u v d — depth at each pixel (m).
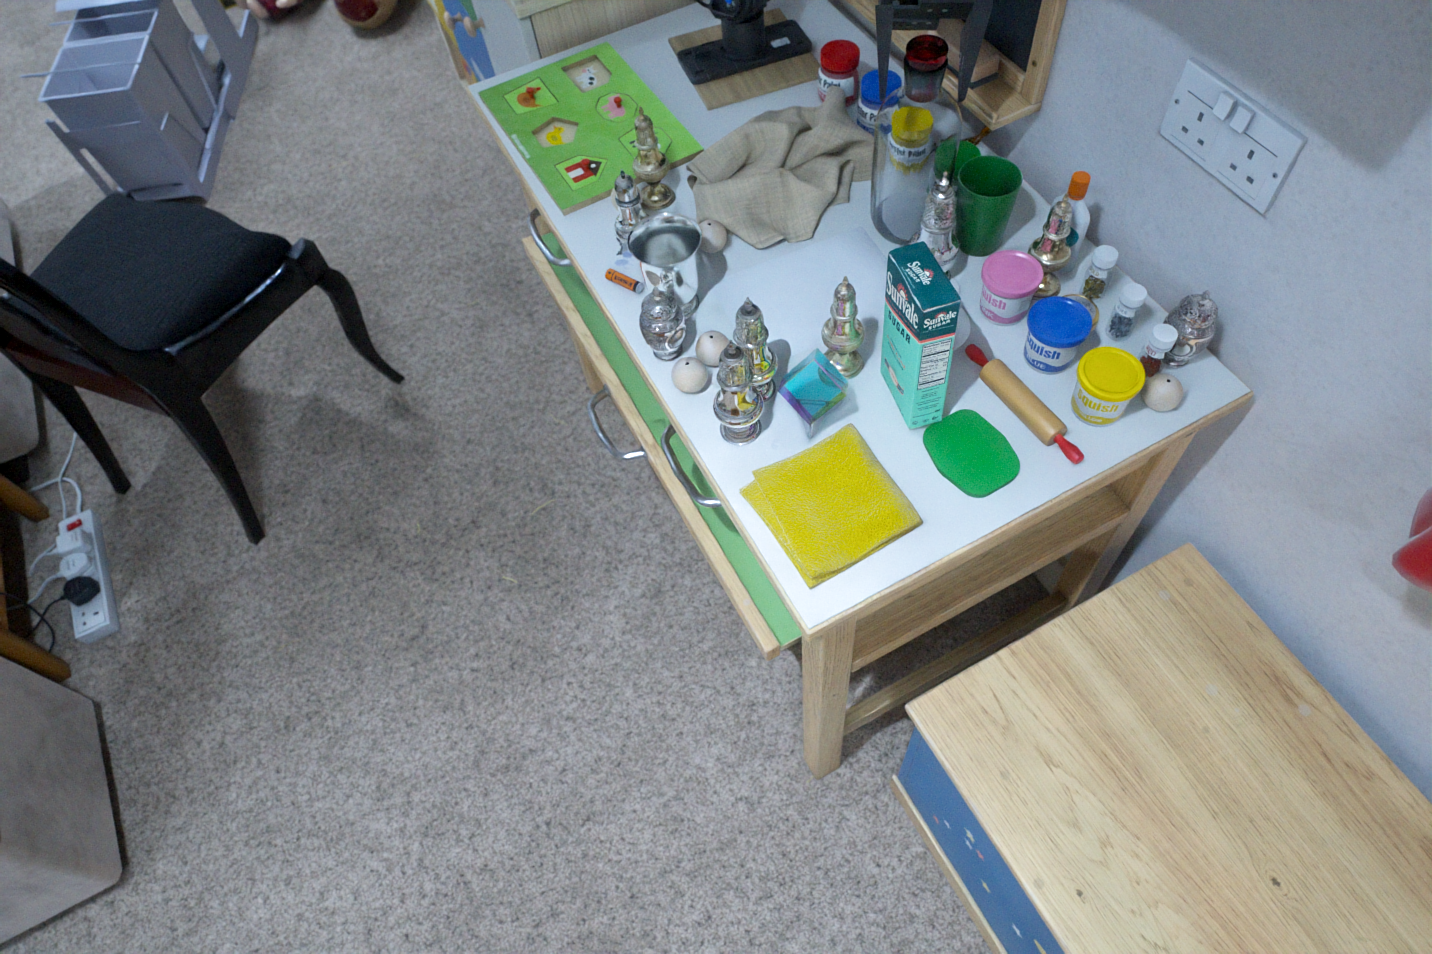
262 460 1.914
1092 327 1.028
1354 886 0.957
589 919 1.412
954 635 1.615
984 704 1.085
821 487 0.939
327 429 1.946
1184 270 1.025
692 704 1.581
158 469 1.920
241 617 1.725
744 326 0.918
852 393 1.014
